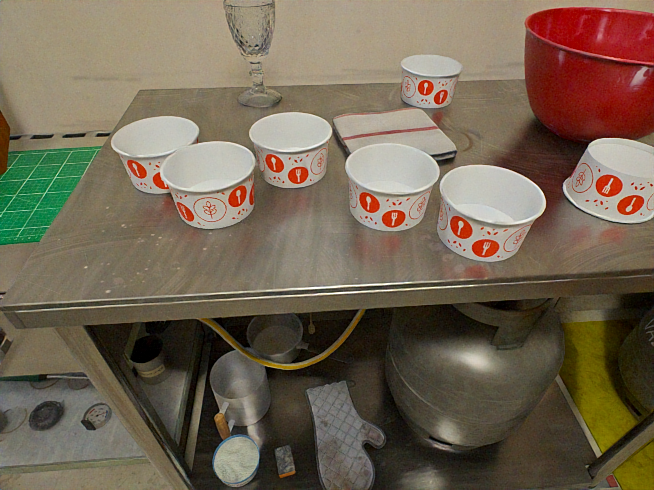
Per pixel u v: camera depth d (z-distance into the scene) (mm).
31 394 1065
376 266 456
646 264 460
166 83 912
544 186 573
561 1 861
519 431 1087
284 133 616
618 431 1252
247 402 1017
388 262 461
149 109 754
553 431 1087
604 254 471
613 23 710
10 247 640
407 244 483
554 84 598
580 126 617
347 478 977
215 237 492
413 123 678
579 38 730
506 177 492
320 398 1124
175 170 520
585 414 1291
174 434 991
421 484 992
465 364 812
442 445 1051
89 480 1153
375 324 1342
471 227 436
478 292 457
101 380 543
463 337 834
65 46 847
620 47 718
